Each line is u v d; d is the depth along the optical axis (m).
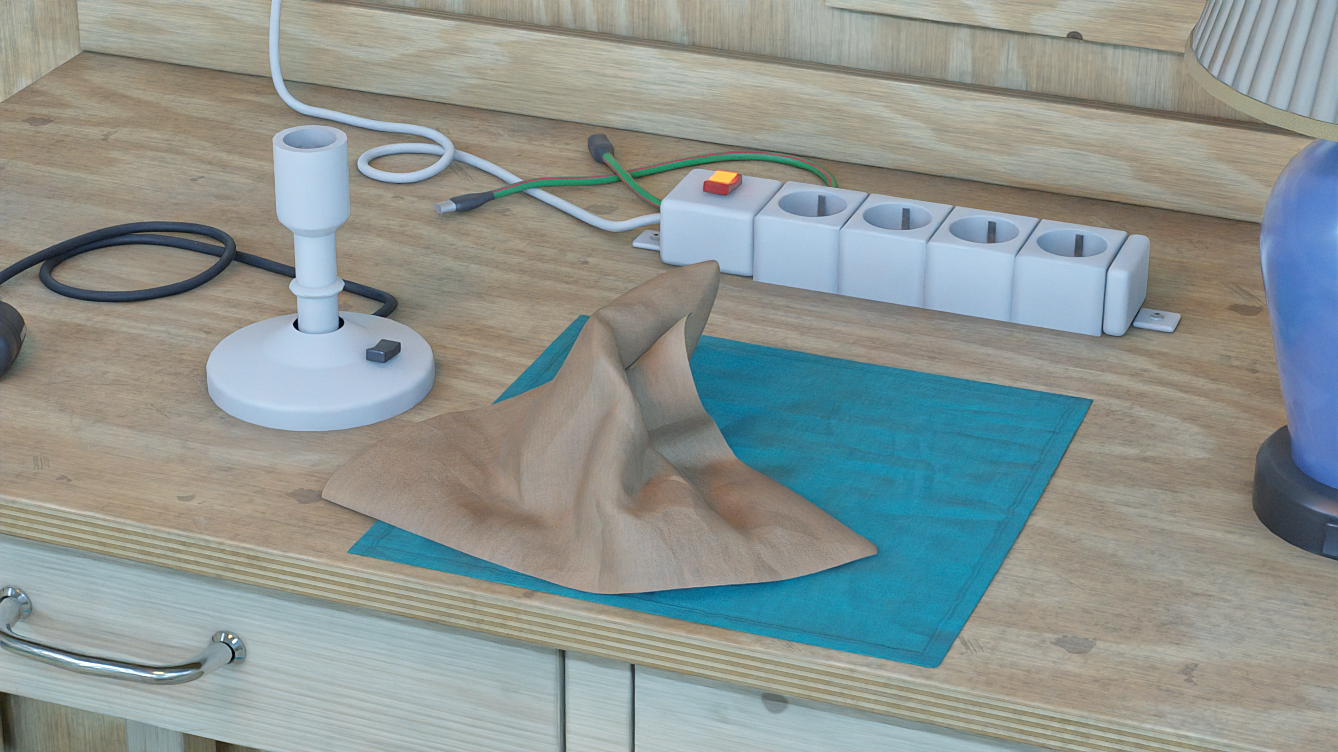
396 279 1.820
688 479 1.543
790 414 1.664
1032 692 1.415
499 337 1.750
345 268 1.834
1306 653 1.447
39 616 1.651
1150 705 1.406
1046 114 1.922
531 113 2.054
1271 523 1.551
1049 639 1.457
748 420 1.657
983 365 1.722
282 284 1.813
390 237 1.875
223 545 1.539
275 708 1.619
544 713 1.556
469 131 2.031
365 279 1.820
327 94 2.090
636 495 1.512
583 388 1.541
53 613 1.647
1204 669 1.434
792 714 1.502
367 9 2.067
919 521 1.558
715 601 1.485
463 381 1.699
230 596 1.598
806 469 1.607
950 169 1.961
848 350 1.738
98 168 1.971
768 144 2.000
